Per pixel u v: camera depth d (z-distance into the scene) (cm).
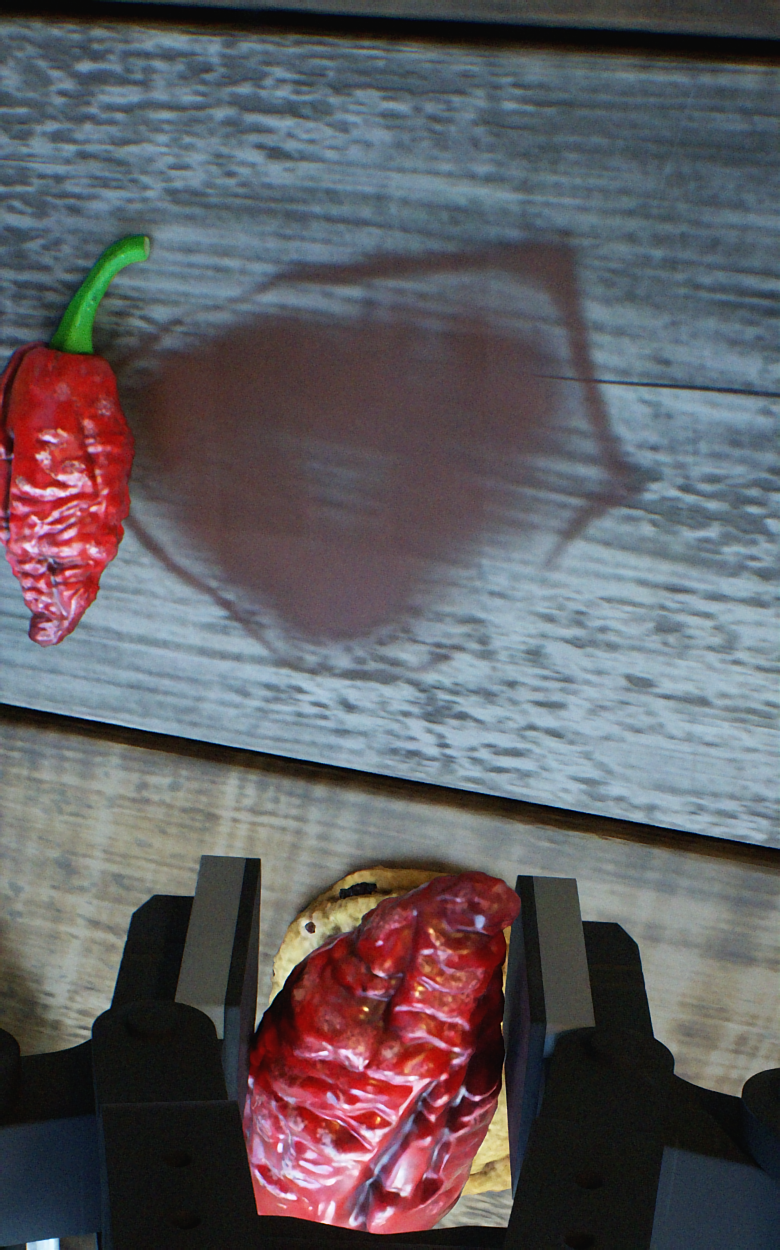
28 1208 21.7
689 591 43.2
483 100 40.7
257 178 43.1
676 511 42.6
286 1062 25.1
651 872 46.2
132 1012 21.8
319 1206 25.7
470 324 42.5
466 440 43.6
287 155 42.7
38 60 43.9
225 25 42.4
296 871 49.9
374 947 24.4
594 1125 20.2
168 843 51.0
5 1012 55.4
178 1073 21.2
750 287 40.2
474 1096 25.2
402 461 44.3
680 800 45.2
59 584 45.7
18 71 44.2
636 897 46.7
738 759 44.3
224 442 45.8
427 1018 24.5
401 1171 25.5
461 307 42.6
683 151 39.6
